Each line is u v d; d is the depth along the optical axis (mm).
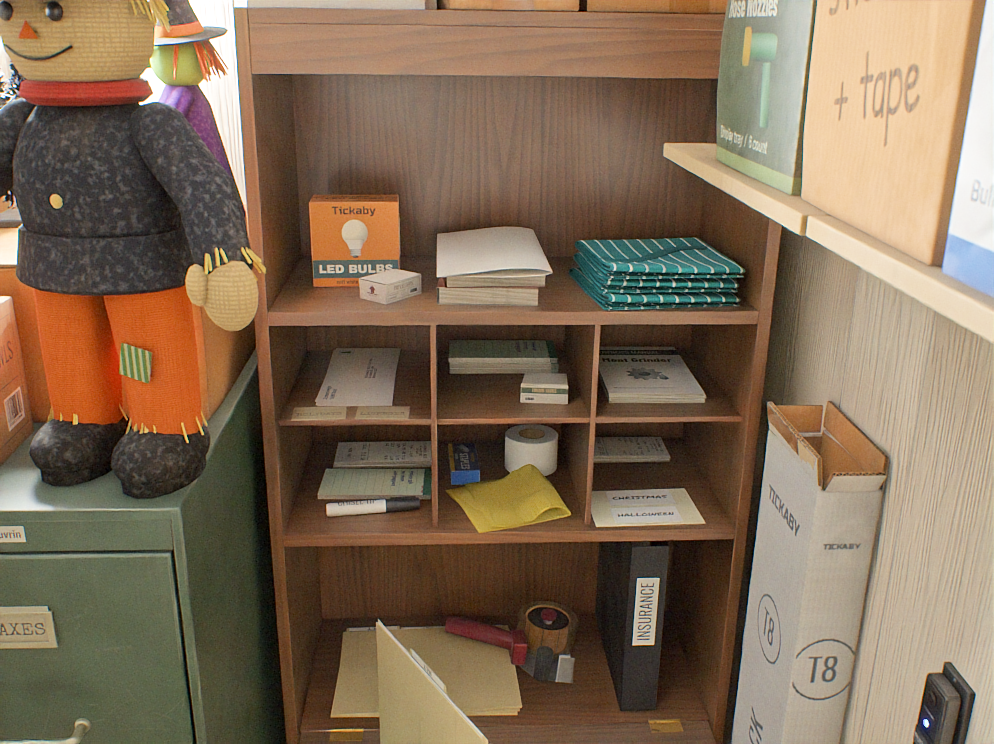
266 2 1127
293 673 1424
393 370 1489
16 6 850
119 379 1052
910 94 582
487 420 1328
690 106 1496
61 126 898
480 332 1600
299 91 1455
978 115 509
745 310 1277
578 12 1136
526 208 1535
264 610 1428
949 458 980
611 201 1539
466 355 1508
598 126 1498
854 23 667
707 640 1531
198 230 881
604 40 1147
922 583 1037
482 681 1584
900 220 595
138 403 994
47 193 908
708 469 1521
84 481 1024
